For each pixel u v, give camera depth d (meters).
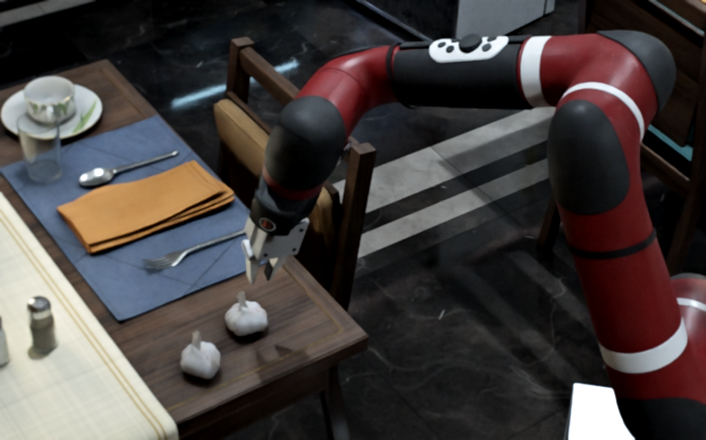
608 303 1.586
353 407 2.966
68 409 1.920
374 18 4.247
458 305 3.246
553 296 3.295
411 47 1.769
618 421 2.133
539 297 3.289
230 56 2.486
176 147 2.413
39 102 2.456
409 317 3.201
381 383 3.029
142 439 1.885
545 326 3.210
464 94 1.721
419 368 3.073
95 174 2.329
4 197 2.275
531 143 3.785
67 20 4.111
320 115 1.711
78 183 2.315
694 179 2.944
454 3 3.960
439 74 1.728
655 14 2.862
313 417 2.936
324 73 1.781
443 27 4.041
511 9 4.157
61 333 2.036
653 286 1.578
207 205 2.267
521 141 3.789
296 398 2.452
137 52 4.001
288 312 2.107
